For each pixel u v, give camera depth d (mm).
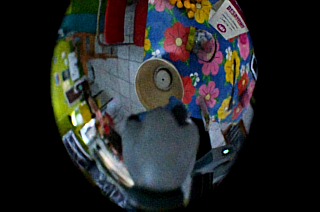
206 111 172
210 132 1015
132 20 969
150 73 273
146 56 287
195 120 670
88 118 2137
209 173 168
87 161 1070
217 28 135
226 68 163
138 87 235
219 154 132
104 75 1782
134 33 574
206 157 194
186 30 198
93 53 814
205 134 498
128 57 1225
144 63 189
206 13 142
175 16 195
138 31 552
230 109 181
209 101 233
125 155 50
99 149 2895
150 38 257
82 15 497
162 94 286
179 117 60
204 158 204
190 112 284
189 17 167
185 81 256
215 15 101
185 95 273
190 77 243
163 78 272
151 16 225
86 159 1067
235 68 135
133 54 1165
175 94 239
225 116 205
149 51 275
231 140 442
